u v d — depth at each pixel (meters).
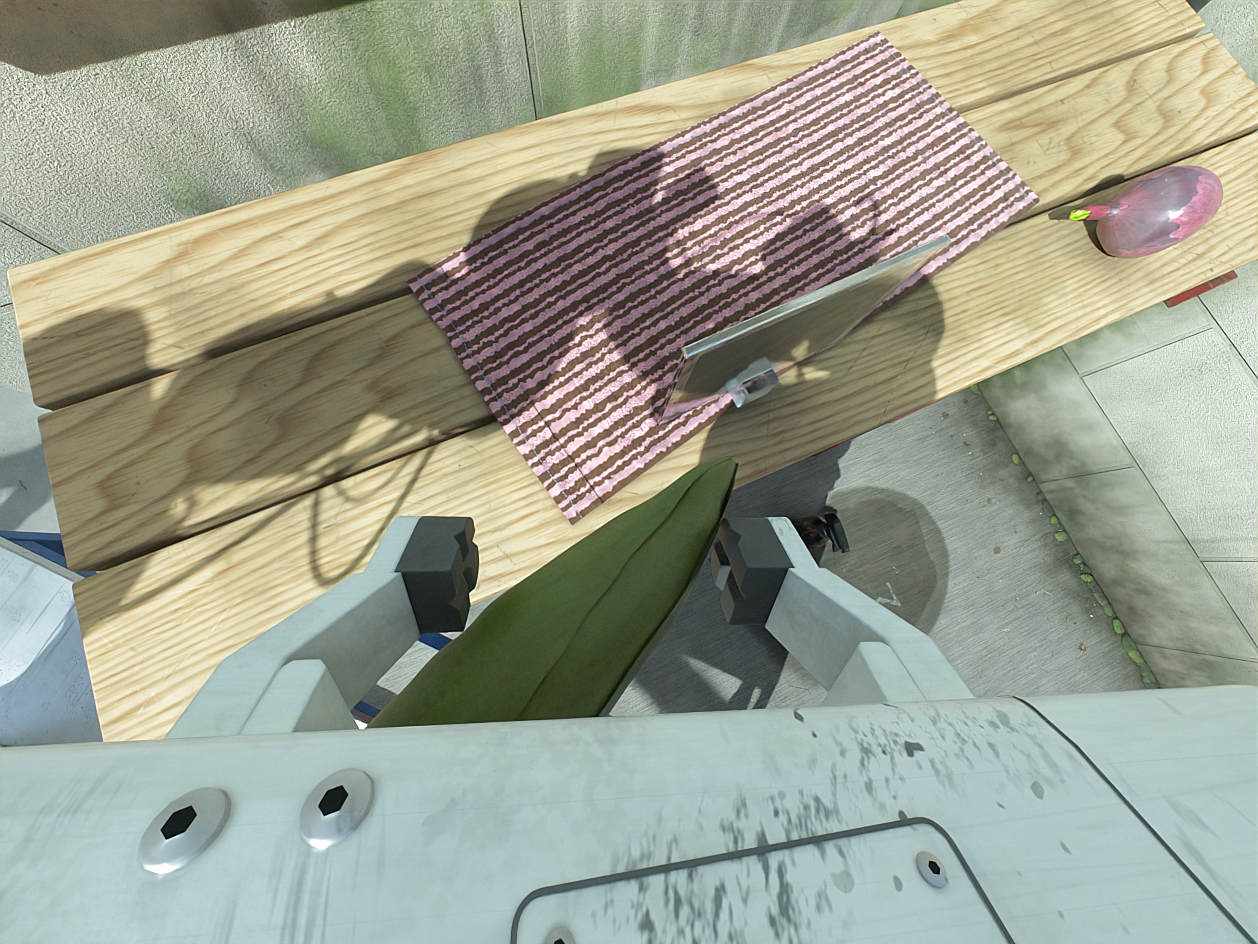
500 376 0.353
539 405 0.351
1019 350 0.396
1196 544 0.911
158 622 0.304
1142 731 0.052
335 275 0.366
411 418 0.346
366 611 0.070
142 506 0.319
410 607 0.079
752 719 0.050
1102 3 0.498
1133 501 0.984
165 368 0.346
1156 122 0.466
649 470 0.350
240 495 0.325
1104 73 0.475
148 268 0.356
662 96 0.428
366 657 0.073
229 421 0.336
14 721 0.430
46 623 0.449
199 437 0.332
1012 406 1.152
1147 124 0.464
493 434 0.347
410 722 0.077
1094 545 1.097
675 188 0.402
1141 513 0.979
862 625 0.072
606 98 0.455
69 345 0.339
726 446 0.359
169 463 0.326
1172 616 1.000
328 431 0.339
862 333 0.389
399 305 0.365
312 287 0.363
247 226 0.370
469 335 0.359
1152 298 0.418
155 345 0.344
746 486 1.119
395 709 0.080
